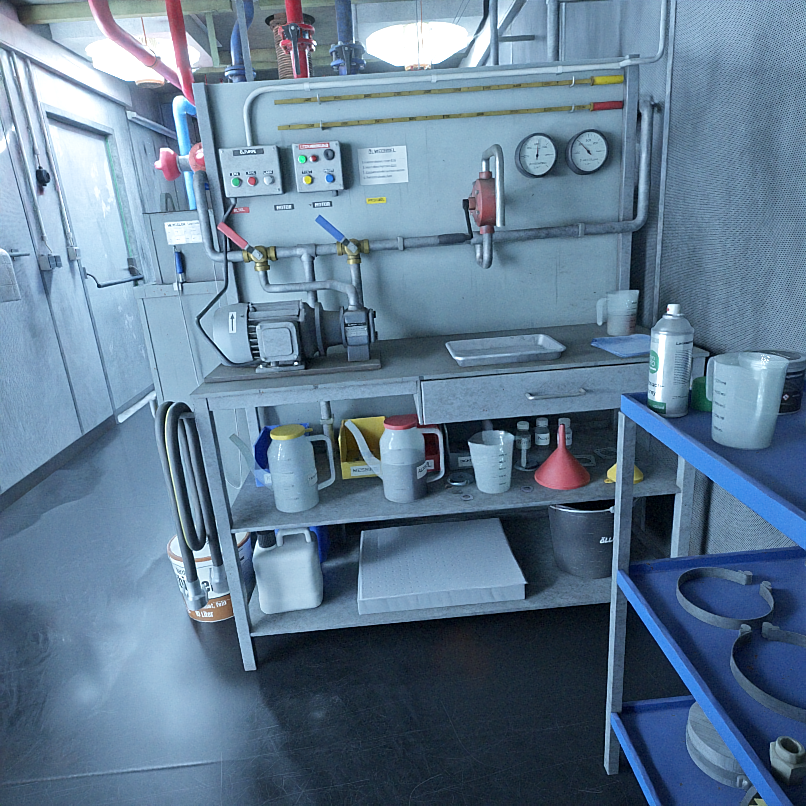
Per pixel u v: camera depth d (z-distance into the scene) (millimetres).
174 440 1411
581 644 1699
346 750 1411
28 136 3348
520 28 3178
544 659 1652
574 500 1584
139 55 3291
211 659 1749
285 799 1300
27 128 3340
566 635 1740
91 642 1864
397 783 1318
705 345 1601
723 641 962
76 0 3318
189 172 4009
